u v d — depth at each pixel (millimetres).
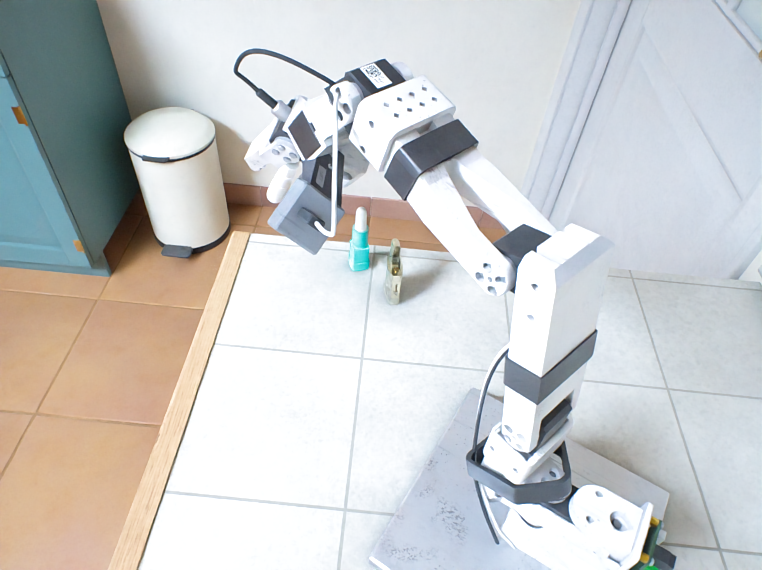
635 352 584
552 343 298
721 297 644
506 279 295
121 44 1686
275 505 459
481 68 1650
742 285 659
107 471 1391
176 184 1692
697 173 1003
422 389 540
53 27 1404
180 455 483
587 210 1528
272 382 536
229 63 1701
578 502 386
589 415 531
